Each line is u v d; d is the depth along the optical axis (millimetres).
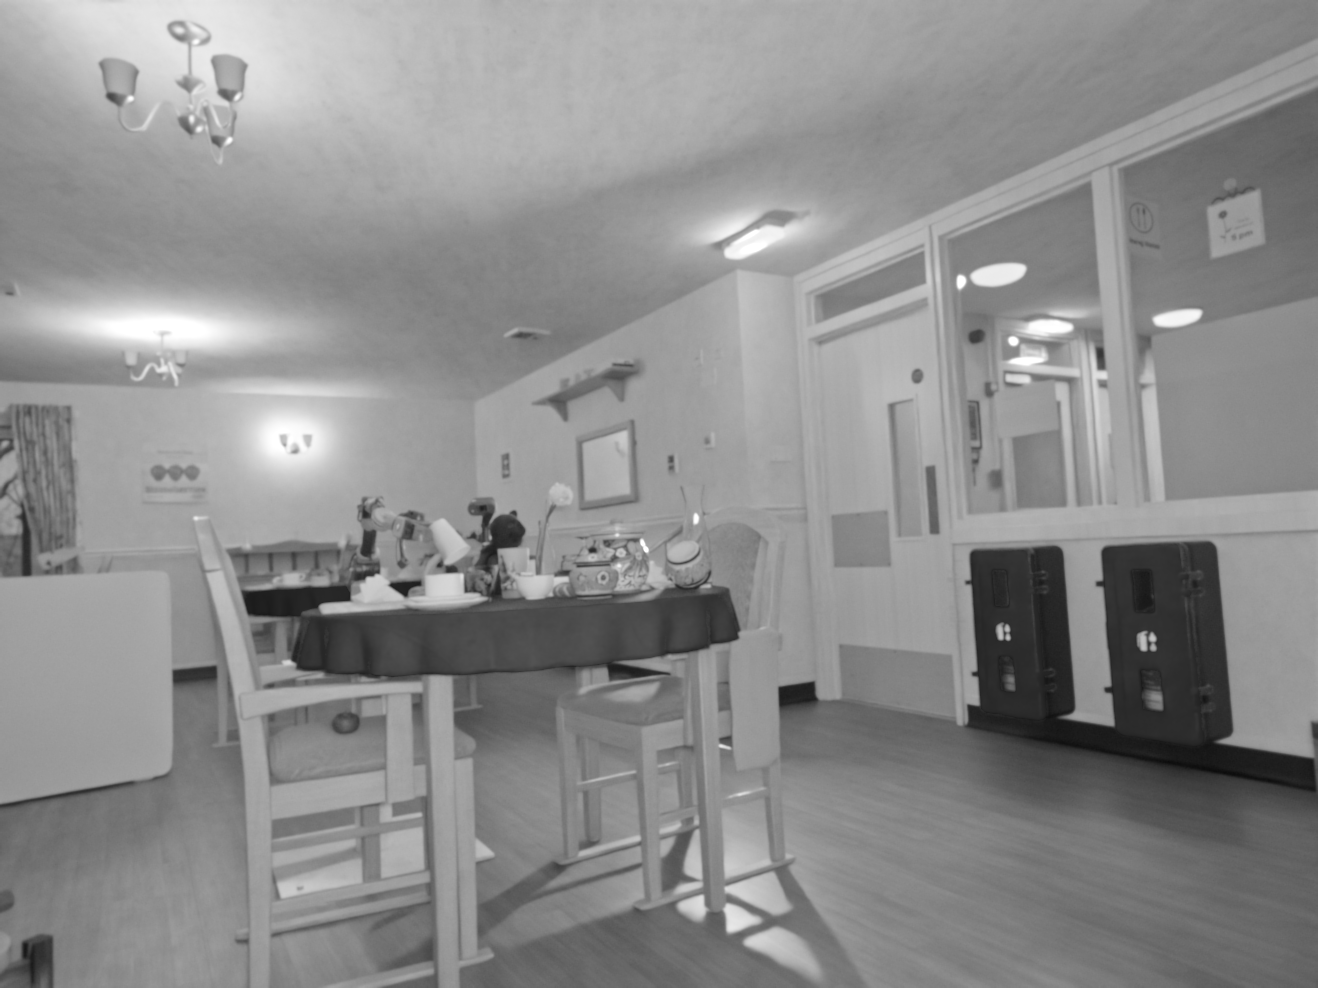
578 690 2471
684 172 3546
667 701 2253
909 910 2058
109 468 6981
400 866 2486
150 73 2670
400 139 3155
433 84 2802
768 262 4730
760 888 2231
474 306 5284
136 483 7066
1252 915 1954
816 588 4861
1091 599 3485
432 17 2458
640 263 4642
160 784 3658
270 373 6835
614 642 1799
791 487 4898
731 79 2859
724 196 3809
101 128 2983
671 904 2159
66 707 3583
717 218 4060
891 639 4508
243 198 3593
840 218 4138
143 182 3406
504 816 2957
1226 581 3058
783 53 2723
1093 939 1873
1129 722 3129
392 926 2113
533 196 3709
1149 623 3064
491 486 8169
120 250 4105
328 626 1875
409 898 2248
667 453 5476
